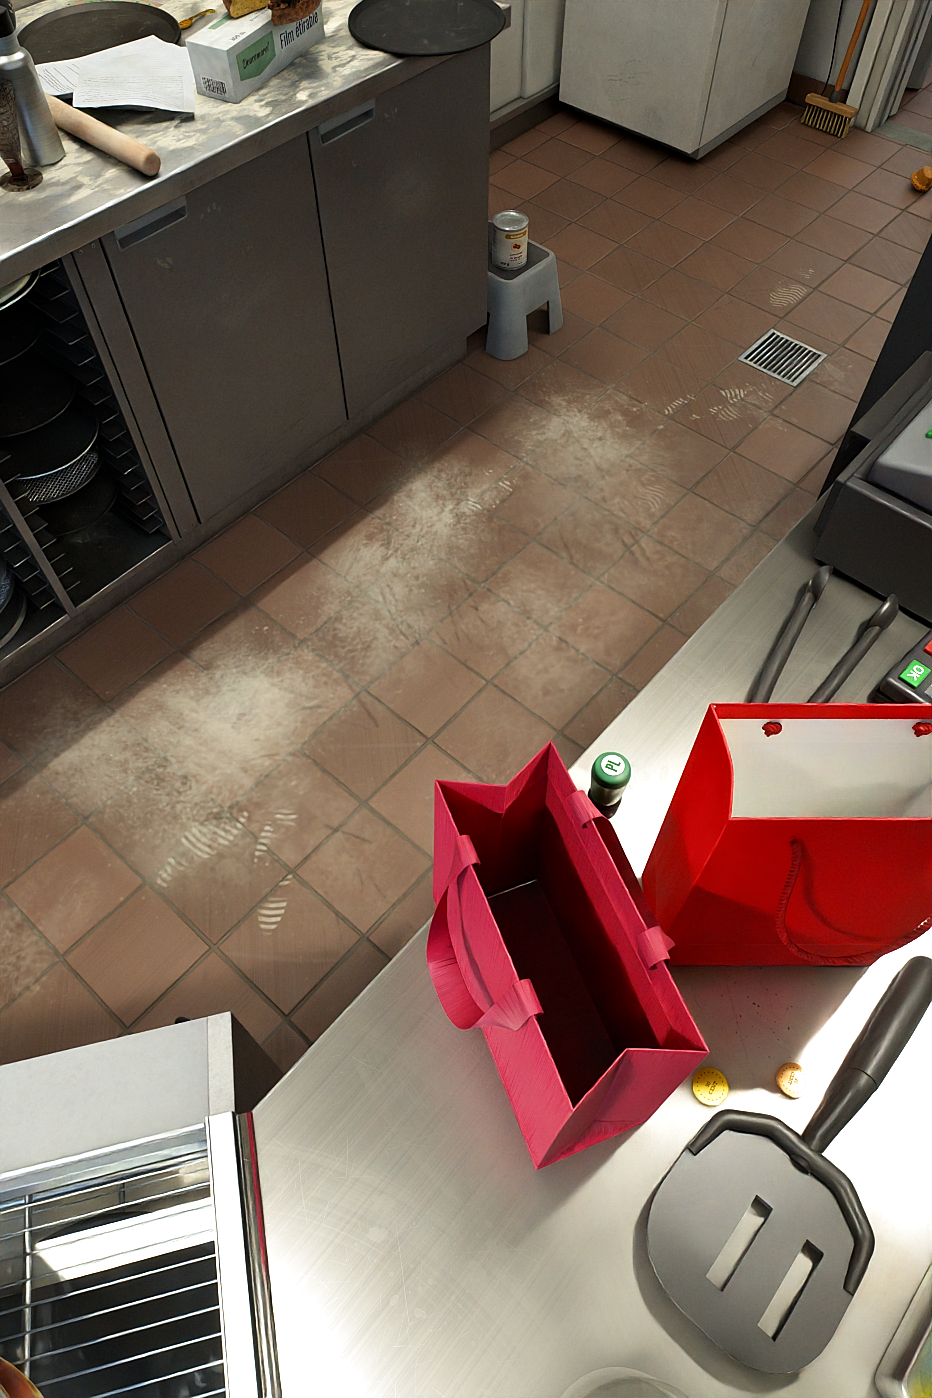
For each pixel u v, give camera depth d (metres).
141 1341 0.808
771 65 3.357
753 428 2.598
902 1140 0.601
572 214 3.190
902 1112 0.611
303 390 2.207
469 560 2.321
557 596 2.259
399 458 2.522
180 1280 0.833
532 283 2.644
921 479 0.754
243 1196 0.595
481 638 2.188
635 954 0.497
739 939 0.614
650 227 3.148
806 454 2.539
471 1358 0.537
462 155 2.174
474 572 2.299
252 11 1.758
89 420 1.906
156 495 2.035
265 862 1.874
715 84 3.137
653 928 0.457
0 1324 0.815
